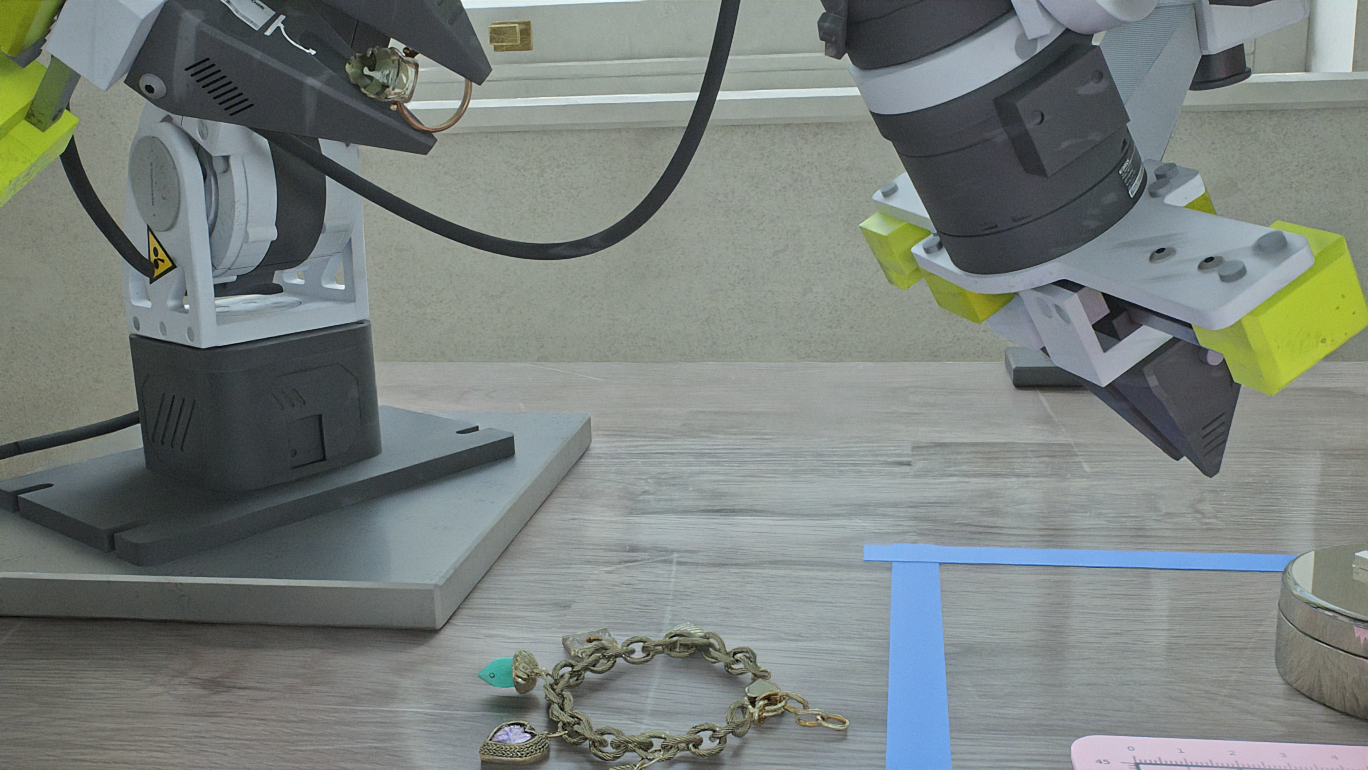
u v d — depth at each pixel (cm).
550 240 131.8
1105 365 33.3
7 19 25.5
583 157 129.3
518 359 135.3
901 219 40.5
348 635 44.6
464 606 46.7
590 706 38.9
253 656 43.1
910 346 128.2
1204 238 29.7
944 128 31.2
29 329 144.1
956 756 35.3
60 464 60.4
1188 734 36.0
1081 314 32.7
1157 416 35.7
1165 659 40.7
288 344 52.6
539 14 142.0
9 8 25.3
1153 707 37.6
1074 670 40.1
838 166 125.4
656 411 73.6
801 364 84.4
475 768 35.5
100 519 49.3
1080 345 33.1
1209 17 33.4
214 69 27.8
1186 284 28.5
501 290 133.9
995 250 32.9
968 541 51.5
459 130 128.6
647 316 131.9
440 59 27.7
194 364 51.5
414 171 132.6
